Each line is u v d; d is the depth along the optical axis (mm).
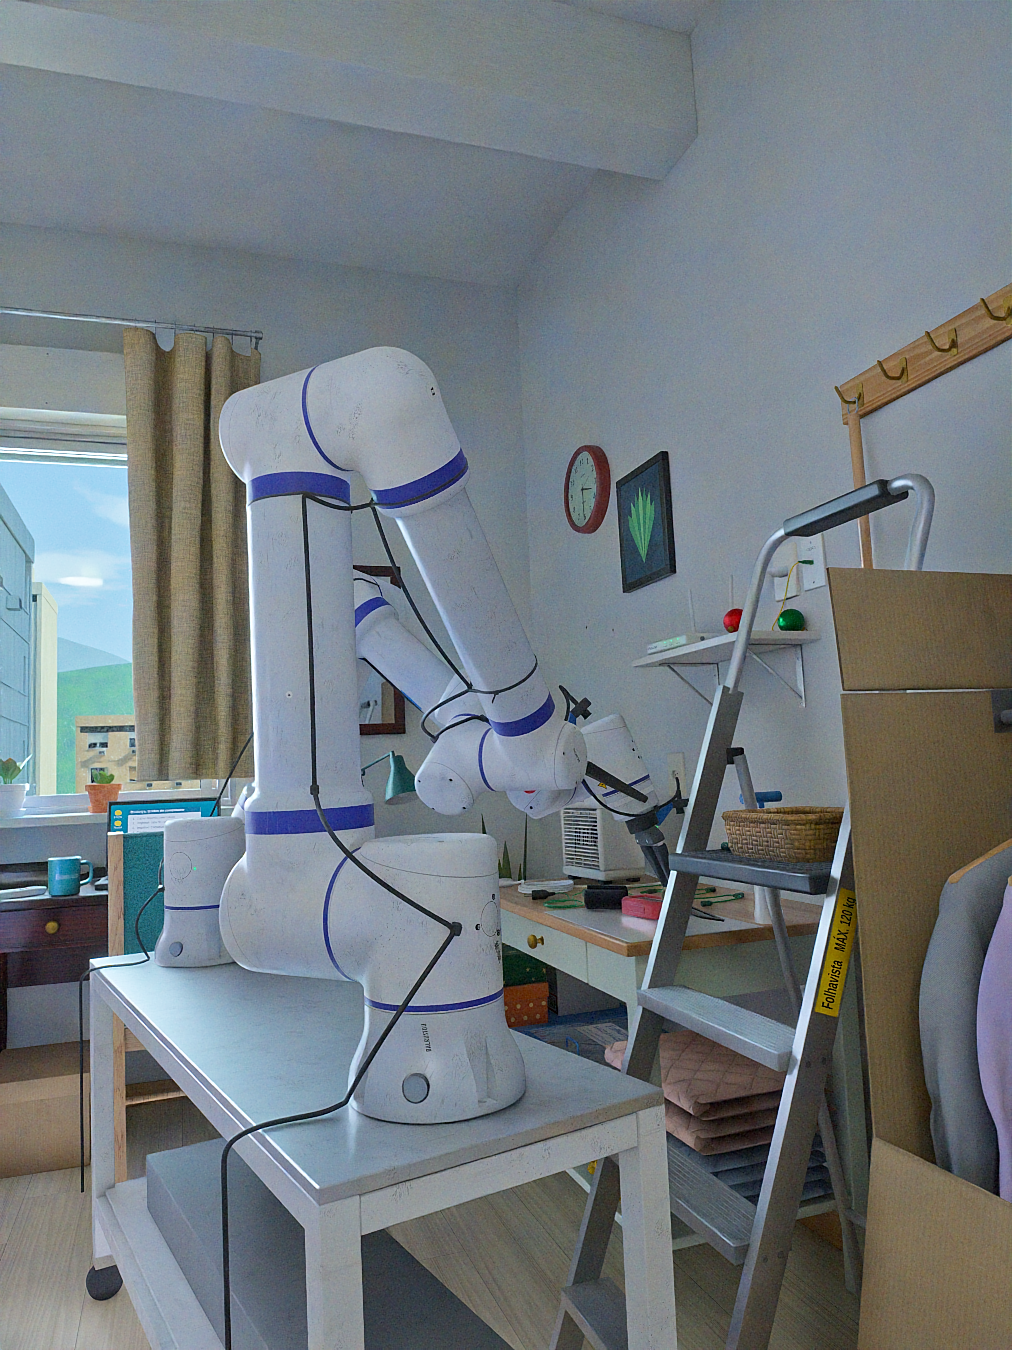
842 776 1921
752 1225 1166
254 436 1144
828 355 1951
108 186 2984
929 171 1676
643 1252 980
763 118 2156
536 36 2300
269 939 1076
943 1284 946
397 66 2164
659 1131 1005
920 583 1199
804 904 1962
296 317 3441
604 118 2348
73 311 3183
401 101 2257
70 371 3054
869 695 1138
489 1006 1003
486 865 1023
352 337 3504
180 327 3067
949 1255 945
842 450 1913
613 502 2931
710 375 2389
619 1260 1912
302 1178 836
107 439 3212
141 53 2061
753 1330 1091
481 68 2237
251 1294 1267
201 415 3006
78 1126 2503
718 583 2362
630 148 2469
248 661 2993
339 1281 803
